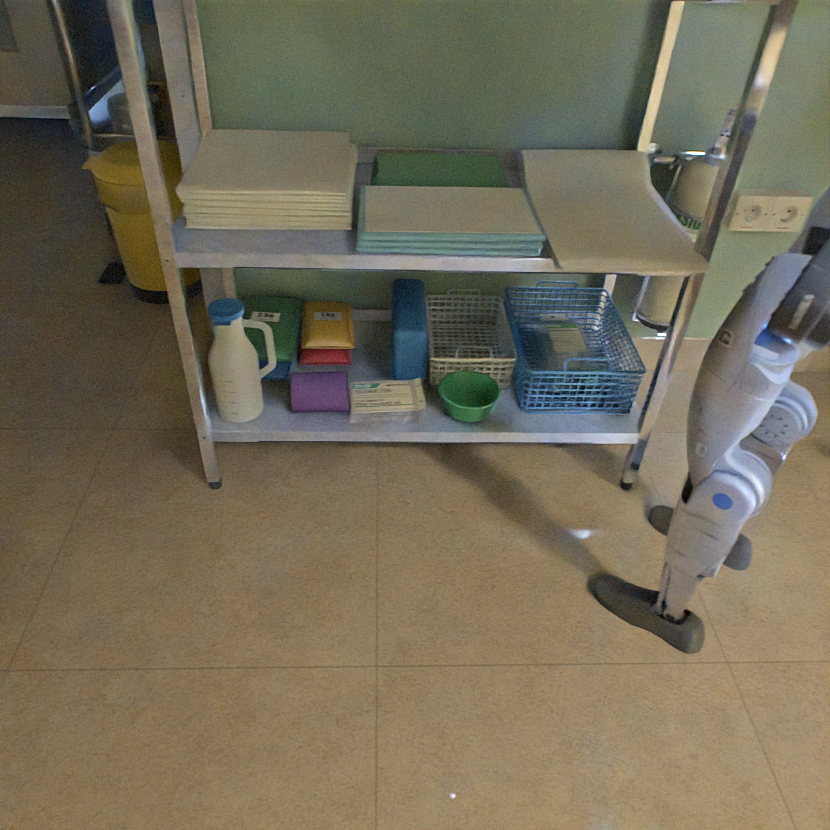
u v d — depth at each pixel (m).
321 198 1.163
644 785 1.052
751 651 1.232
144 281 1.982
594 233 1.207
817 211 0.841
